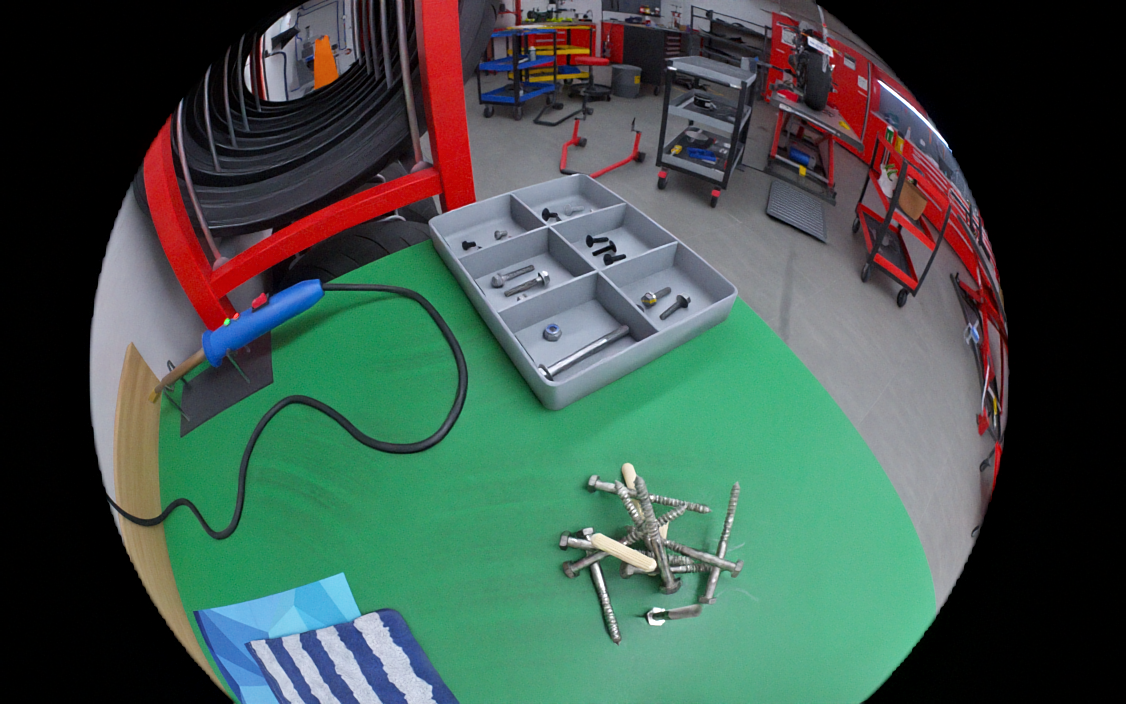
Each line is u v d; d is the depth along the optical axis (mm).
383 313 355
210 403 292
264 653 152
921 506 974
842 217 2204
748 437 279
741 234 1916
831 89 1718
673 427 286
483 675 185
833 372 1386
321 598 205
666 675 182
